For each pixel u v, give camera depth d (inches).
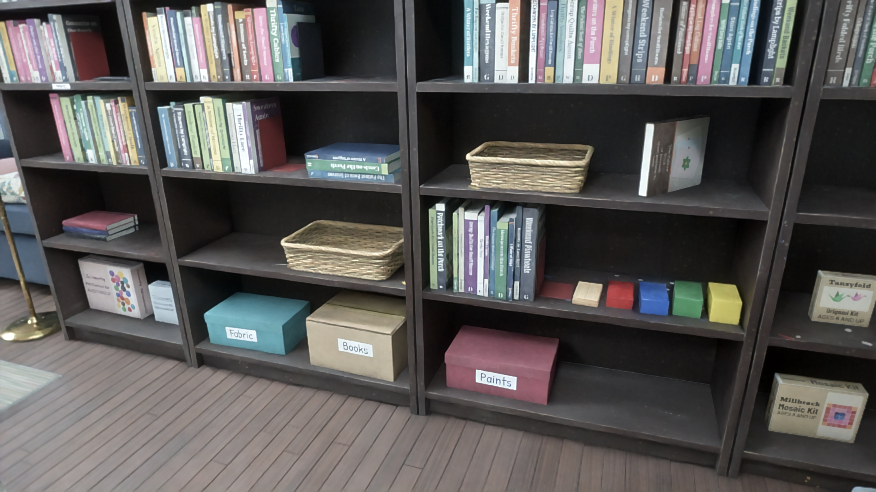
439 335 68.67
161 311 82.20
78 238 79.92
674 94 46.21
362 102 68.10
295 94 70.76
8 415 67.72
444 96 61.48
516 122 62.75
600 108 59.31
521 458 59.57
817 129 53.34
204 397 70.87
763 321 49.90
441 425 64.98
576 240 65.06
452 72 63.24
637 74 47.68
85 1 62.74
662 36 46.02
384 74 65.97
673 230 61.04
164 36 61.89
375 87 54.72
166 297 80.84
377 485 56.28
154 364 78.42
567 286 61.27
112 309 85.45
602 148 60.62
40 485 56.68
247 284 84.28
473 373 64.34
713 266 60.91
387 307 71.40
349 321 67.98
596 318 55.22
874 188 53.21
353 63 66.79
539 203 56.50
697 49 45.64
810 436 56.43
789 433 56.99
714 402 61.60
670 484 55.58
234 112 61.77
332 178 60.66
